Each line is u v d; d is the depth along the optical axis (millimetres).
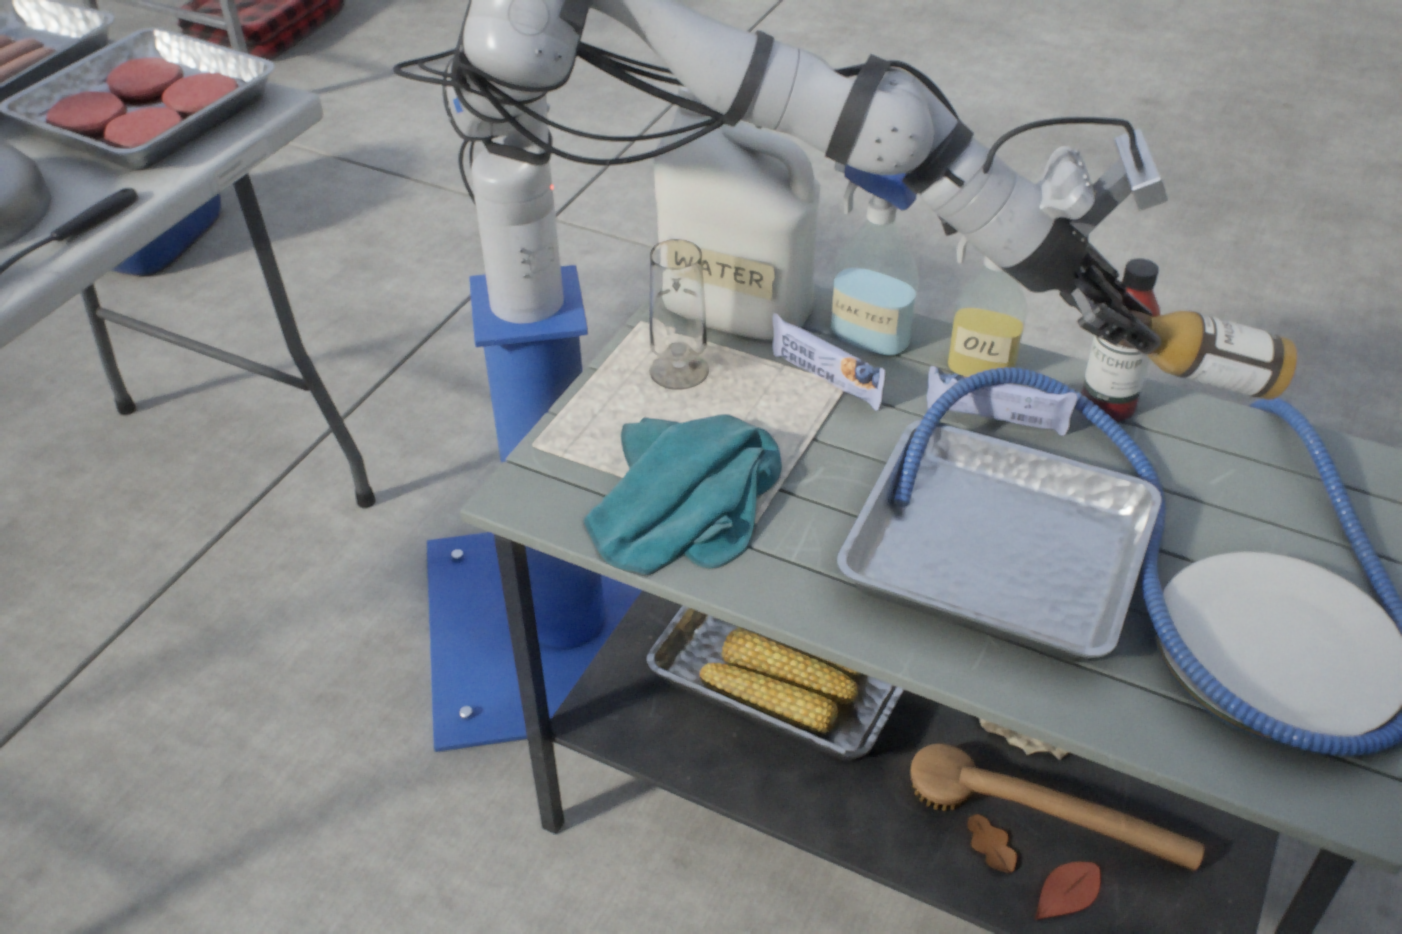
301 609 2170
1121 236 2902
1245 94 3341
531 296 1658
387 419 2501
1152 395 1572
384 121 3297
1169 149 3158
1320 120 3245
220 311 2748
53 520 2322
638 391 1583
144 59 1904
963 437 1469
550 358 1710
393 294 2782
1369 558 1361
